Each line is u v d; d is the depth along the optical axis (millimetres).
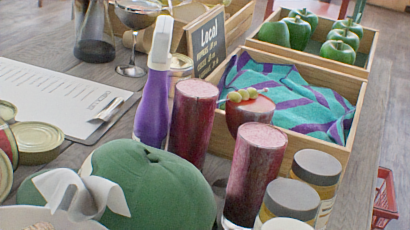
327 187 714
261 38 1294
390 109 3146
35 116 932
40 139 829
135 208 643
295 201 631
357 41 1326
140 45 1249
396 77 3645
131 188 650
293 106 1004
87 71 1139
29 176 751
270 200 630
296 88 1065
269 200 632
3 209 575
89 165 677
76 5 1233
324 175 693
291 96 1032
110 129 944
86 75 1121
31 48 1197
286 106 1002
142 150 683
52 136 841
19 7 3657
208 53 1130
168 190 656
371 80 1366
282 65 1167
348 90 1145
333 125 957
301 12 1476
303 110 1001
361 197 883
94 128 929
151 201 646
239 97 762
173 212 651
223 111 894
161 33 754
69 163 833
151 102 802
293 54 1218
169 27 775
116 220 643
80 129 919
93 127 931
